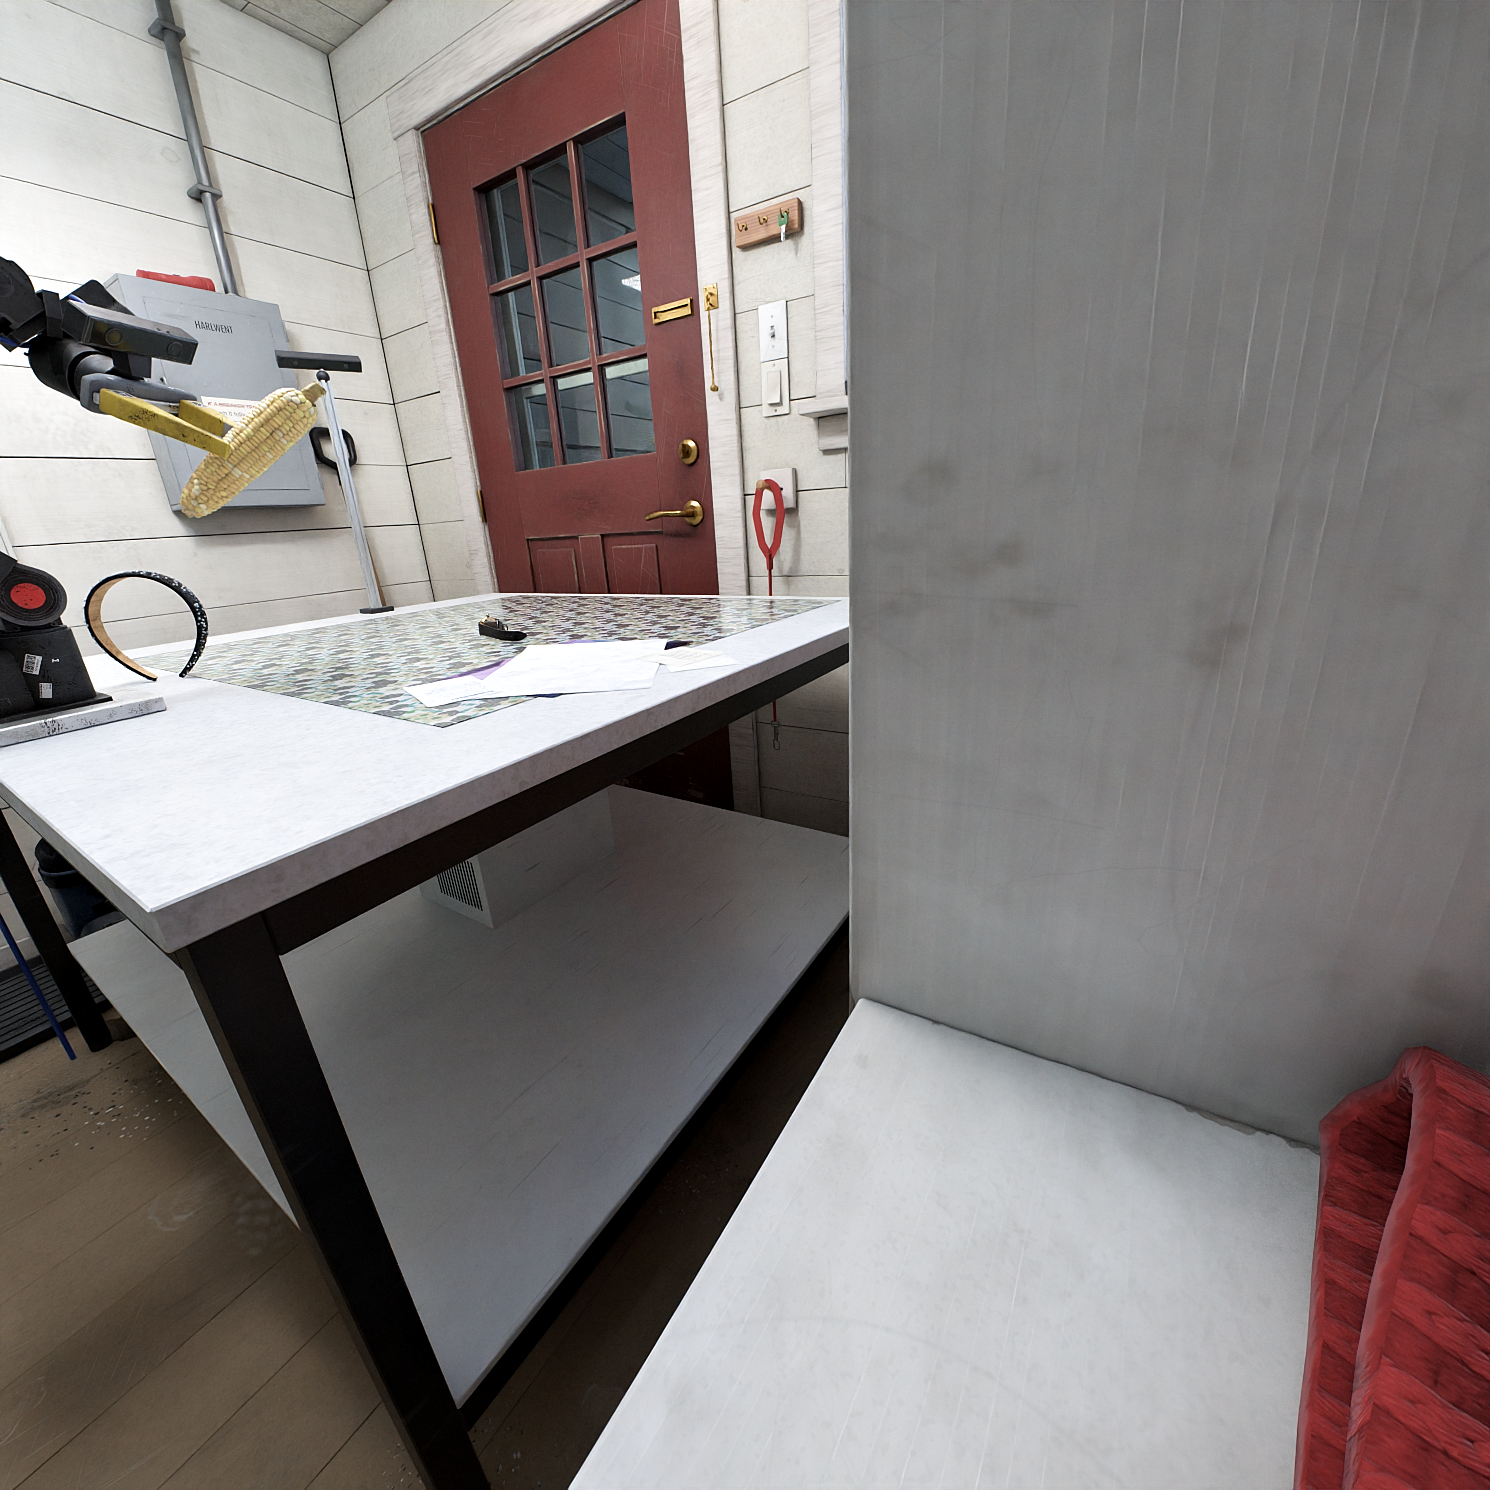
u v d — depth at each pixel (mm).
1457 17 75
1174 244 97
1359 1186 106
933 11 102
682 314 1503
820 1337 102
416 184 1774
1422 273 84
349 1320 452
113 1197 949
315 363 1411
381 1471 647
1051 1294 106
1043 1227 116
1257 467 100
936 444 124
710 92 1301
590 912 1227
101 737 622
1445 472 89
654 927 1170
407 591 2262
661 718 629
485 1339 572
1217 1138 130
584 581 1960
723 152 1333
